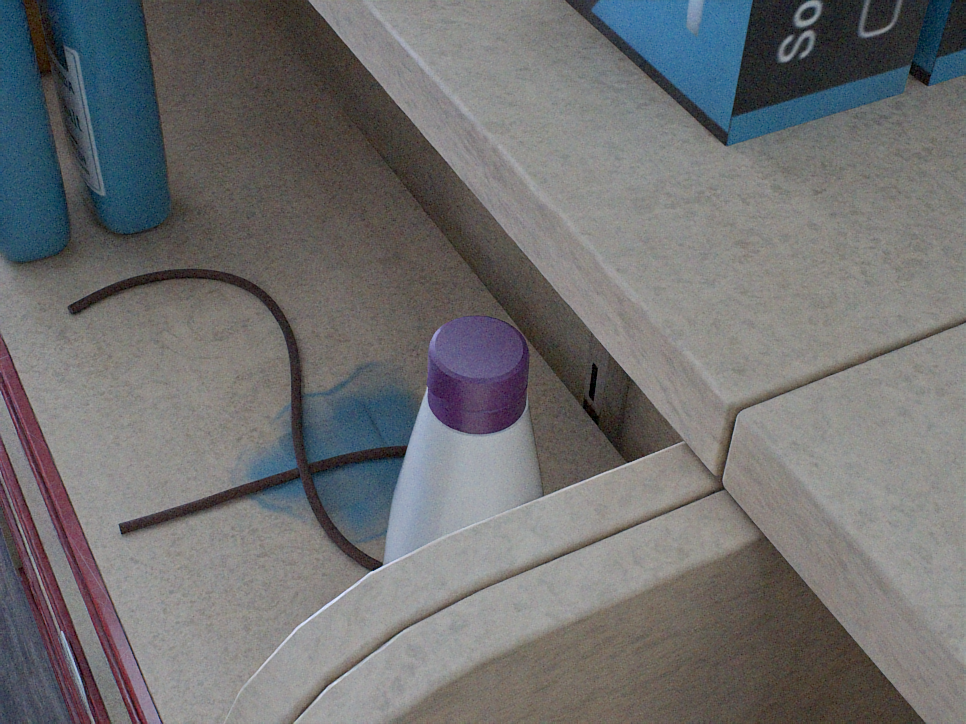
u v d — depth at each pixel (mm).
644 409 714
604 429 736
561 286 405
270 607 634
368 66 491
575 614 330
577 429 722
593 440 717
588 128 424
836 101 431
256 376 742
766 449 332
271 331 768
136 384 735
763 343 357
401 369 750
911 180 411
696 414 357
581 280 392
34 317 769
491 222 816
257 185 865
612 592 335
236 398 730
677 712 392
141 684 601
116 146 774
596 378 729
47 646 1927
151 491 681
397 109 895
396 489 474
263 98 935
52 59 769
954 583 303
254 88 944
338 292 794
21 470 1203
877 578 307
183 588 640
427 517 445
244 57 971
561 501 355
